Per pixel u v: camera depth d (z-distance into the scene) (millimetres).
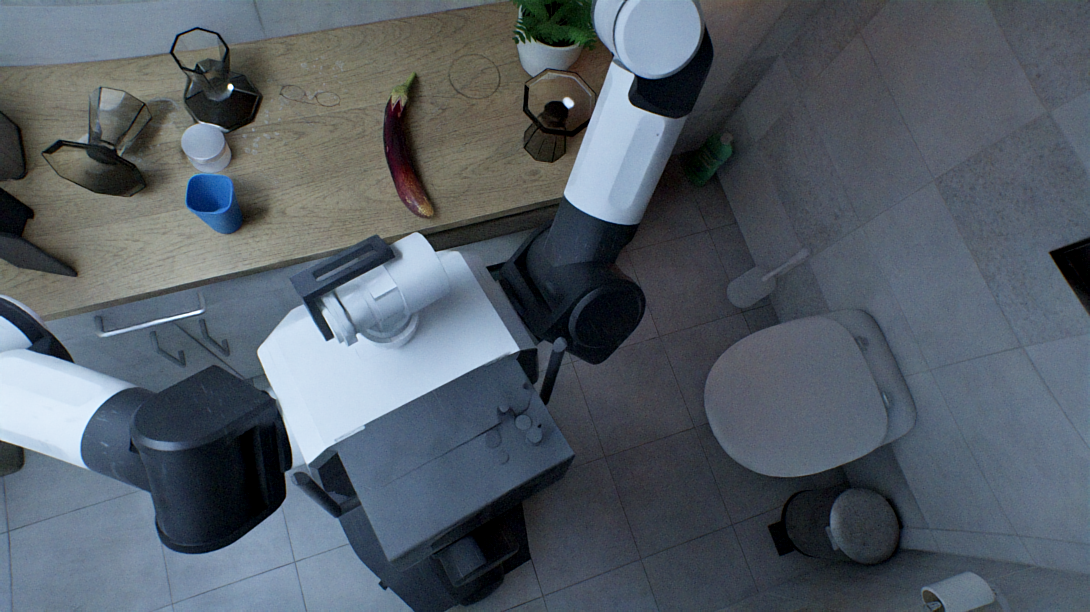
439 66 1232
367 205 1135
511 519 1724
